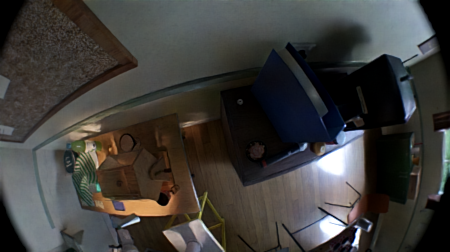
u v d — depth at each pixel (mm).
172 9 187
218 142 1447
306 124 356
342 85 462
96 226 984
